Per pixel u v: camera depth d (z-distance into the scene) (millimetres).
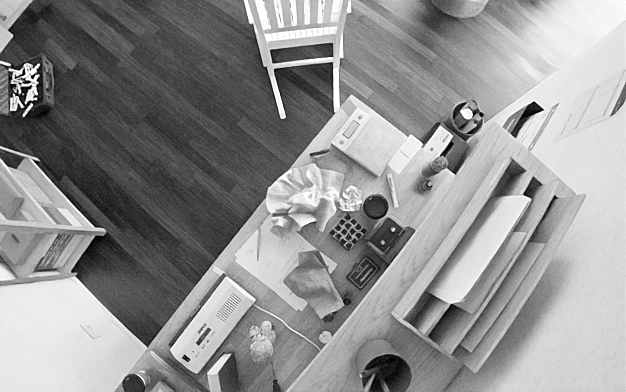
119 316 2200
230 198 2282
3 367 1181
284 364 1300
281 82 2366
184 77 2381
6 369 1186
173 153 2320
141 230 2265
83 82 2394
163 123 2345
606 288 454
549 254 545
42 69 2275
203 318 1254
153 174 2306
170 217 2272
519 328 592
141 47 2416
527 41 2393
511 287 583
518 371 513
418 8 2425
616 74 834
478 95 2345
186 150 2321
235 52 2397
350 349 672
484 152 713
